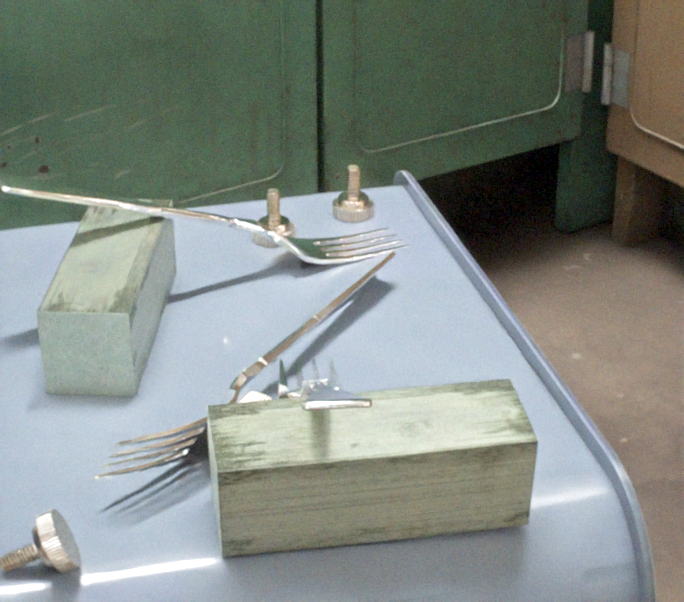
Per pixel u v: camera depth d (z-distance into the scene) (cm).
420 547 45.4
